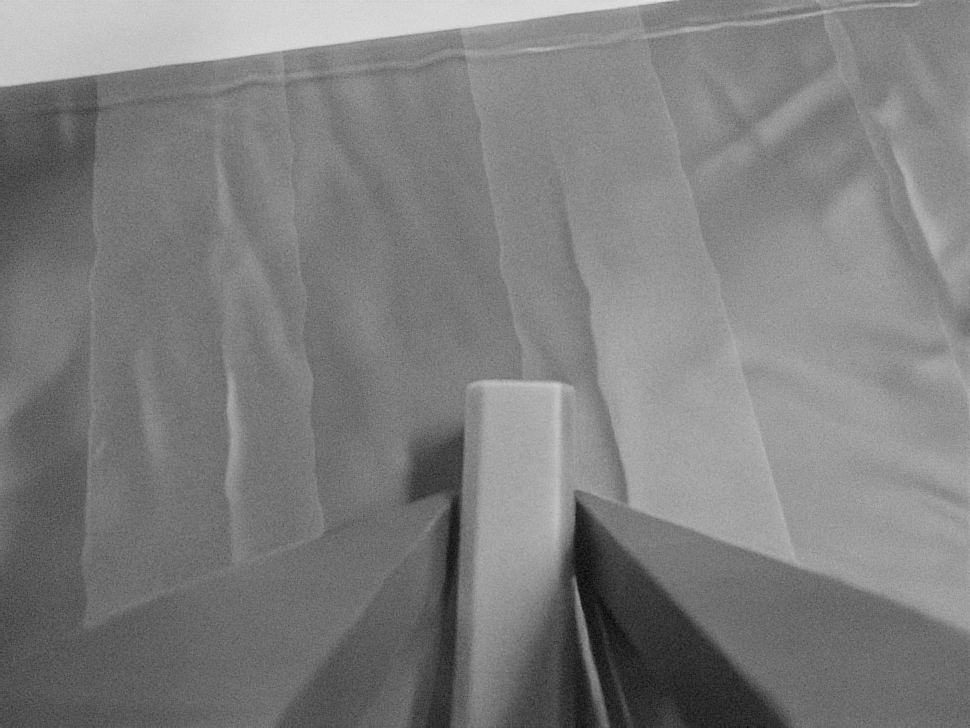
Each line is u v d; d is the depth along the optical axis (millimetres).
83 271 142
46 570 123
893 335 137
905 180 148
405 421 132
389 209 146
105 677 51
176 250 143
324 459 129
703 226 145
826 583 70
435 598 101
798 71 157
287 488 127
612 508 103
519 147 151
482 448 106
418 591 89
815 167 149
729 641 58
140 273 141
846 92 155
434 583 99
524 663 96
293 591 69
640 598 78
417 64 158
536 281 141
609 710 95
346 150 151
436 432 131
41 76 158
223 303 139
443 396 133
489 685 96
